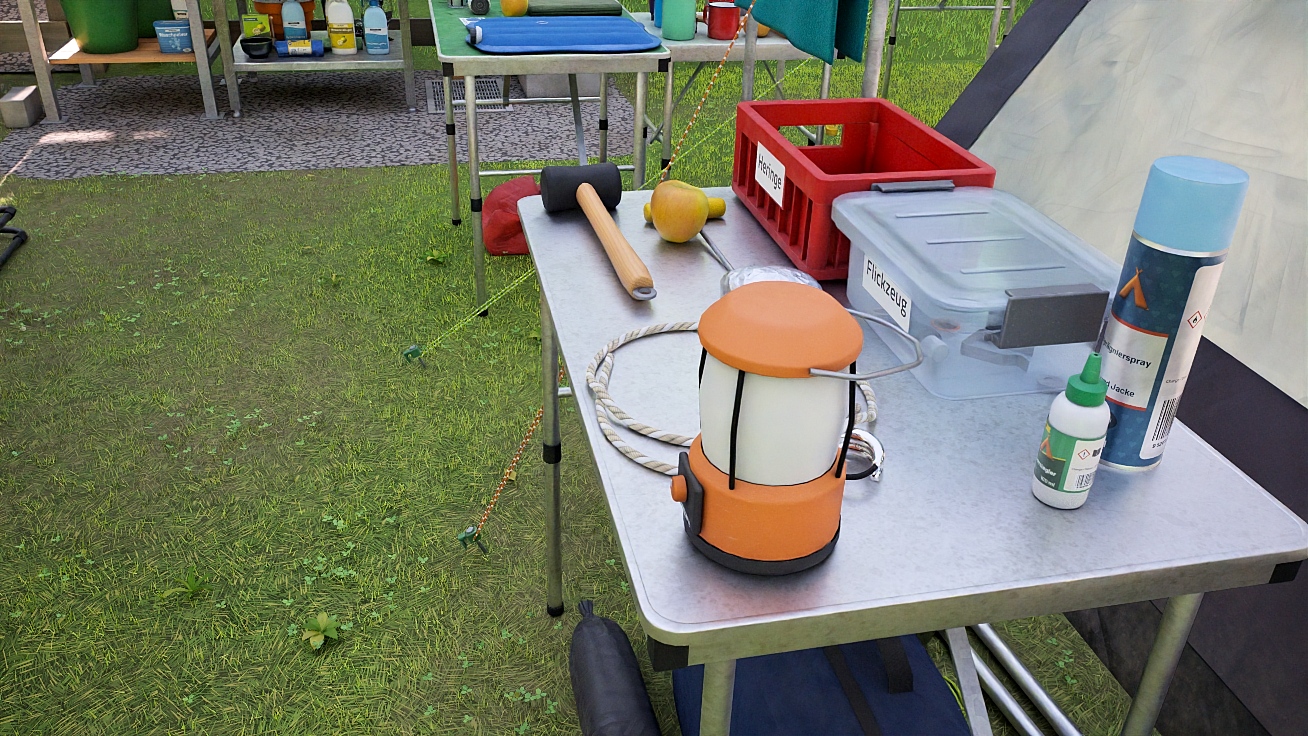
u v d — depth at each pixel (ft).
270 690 4.747
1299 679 4.091
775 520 2.170
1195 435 2.822
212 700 4.685
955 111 7.939
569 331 3.247
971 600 2.239
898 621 2.278
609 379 2.990
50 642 4.964
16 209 9.839
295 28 13.106
